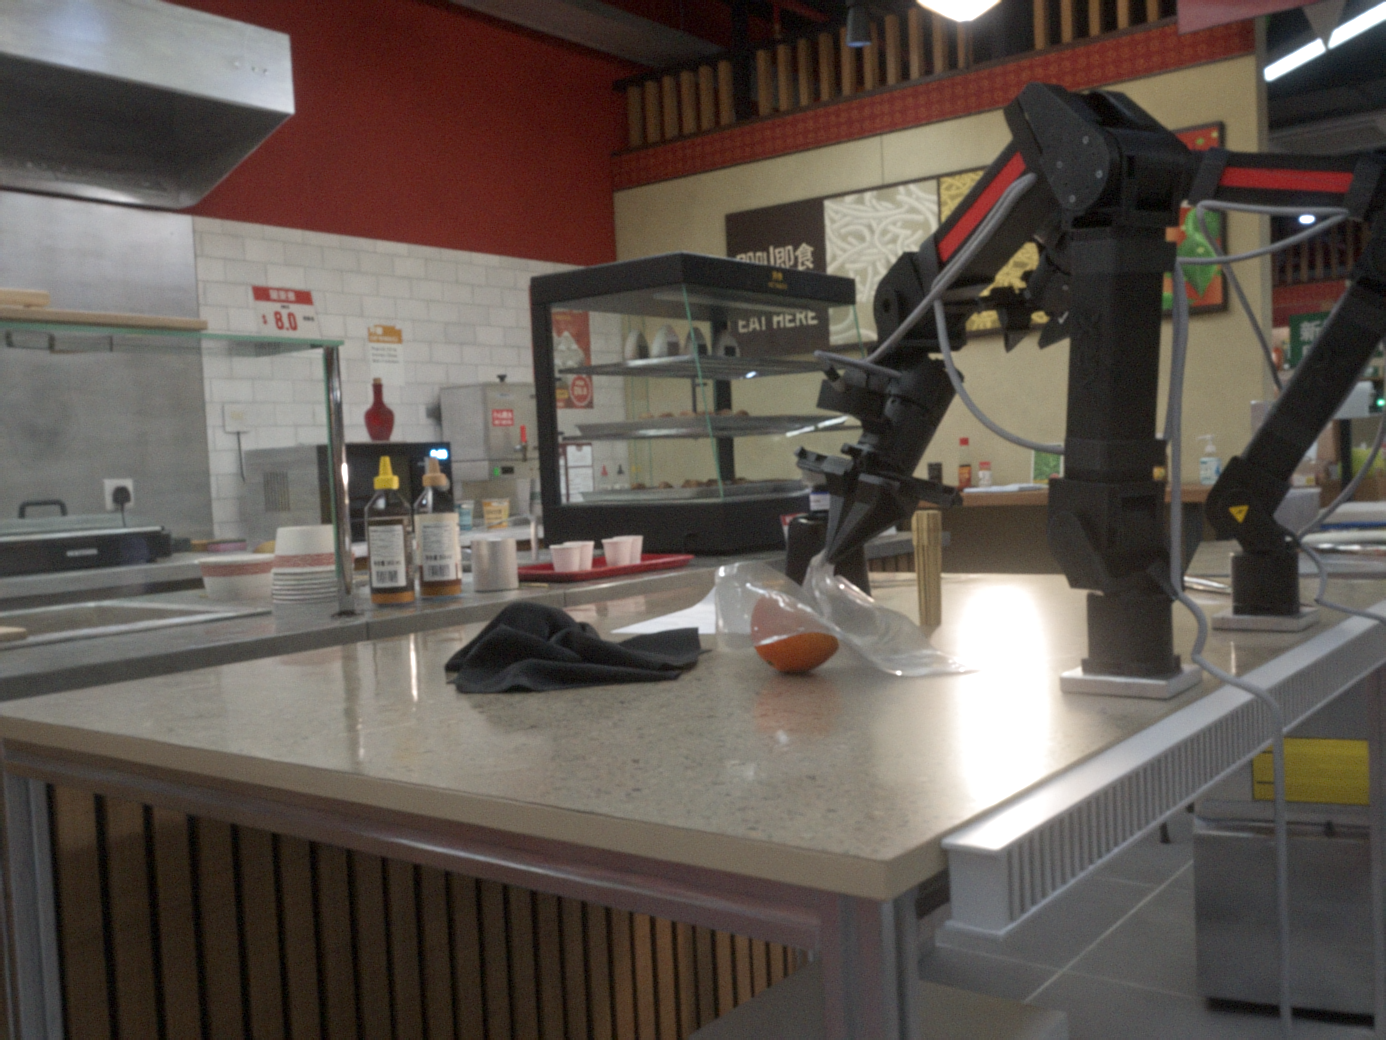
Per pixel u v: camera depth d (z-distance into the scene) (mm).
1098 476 977
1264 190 1241
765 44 5179
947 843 638
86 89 3795
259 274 4278
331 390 1658
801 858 629
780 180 5144
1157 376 981
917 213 4765
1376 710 1606
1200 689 978
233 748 929
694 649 1235
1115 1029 2490
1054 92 975
